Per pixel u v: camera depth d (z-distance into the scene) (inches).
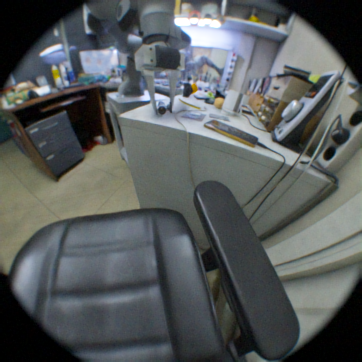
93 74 38.84
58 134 34.76
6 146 52.31
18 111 27.97
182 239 12.08
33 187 35.75
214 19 26.25
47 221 28.80
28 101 21.96
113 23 13.96
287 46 23.03
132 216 14.83
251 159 10.53
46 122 29.47
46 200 33.36
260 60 34.77
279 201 12.28
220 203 9.05
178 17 27.98
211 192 9.73
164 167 15.33
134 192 41.22
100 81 42.38
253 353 9.55
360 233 5.06
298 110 9.82
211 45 36.32
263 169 10.68
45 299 6.89
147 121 11.85
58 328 5.78
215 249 6.98
